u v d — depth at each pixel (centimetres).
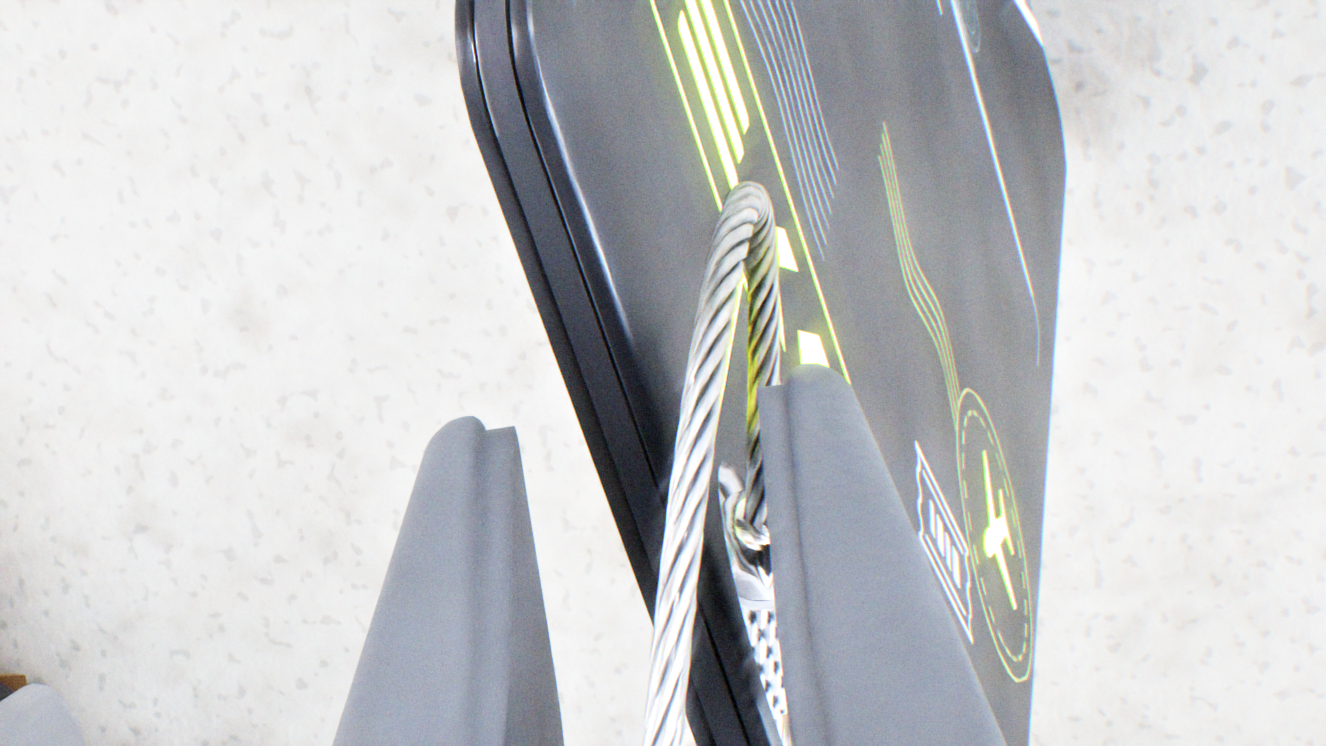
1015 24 18.8
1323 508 20.7
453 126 20.7
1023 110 18.6
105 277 21.9
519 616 11.0
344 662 23.1
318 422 22.1
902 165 15.7
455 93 20.6
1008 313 17.3
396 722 10.4
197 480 22.6
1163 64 19.5
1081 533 21.2
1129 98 19.6
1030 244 18.2
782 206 13.6
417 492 11.3
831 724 9.9
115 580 23.2
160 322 22.0
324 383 21.9
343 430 22.1
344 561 22.6
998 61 18.2
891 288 15.1
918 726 9.8
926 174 16.1
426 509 11.2
